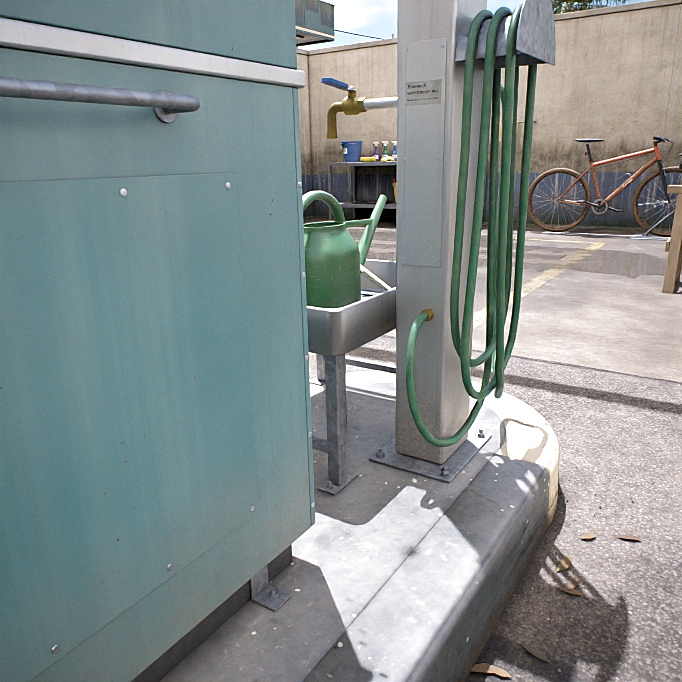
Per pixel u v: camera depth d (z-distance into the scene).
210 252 0.720
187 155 0.672
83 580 0.634
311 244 1.352
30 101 0.519
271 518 0.907
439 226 1.182
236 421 0.804
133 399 0.655
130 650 0.706
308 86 8.328
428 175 1.167
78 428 0.603
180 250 0.681
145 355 0.660
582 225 6.838
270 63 0.764
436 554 1.041
